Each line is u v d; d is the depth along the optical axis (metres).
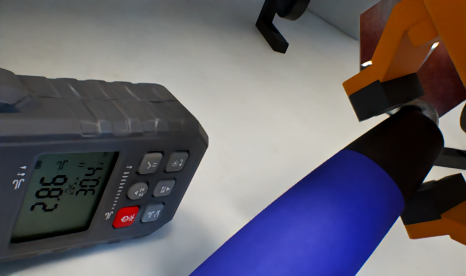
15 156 0.143
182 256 0.215
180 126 0.186
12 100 0.142
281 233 0.124
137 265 0.202
